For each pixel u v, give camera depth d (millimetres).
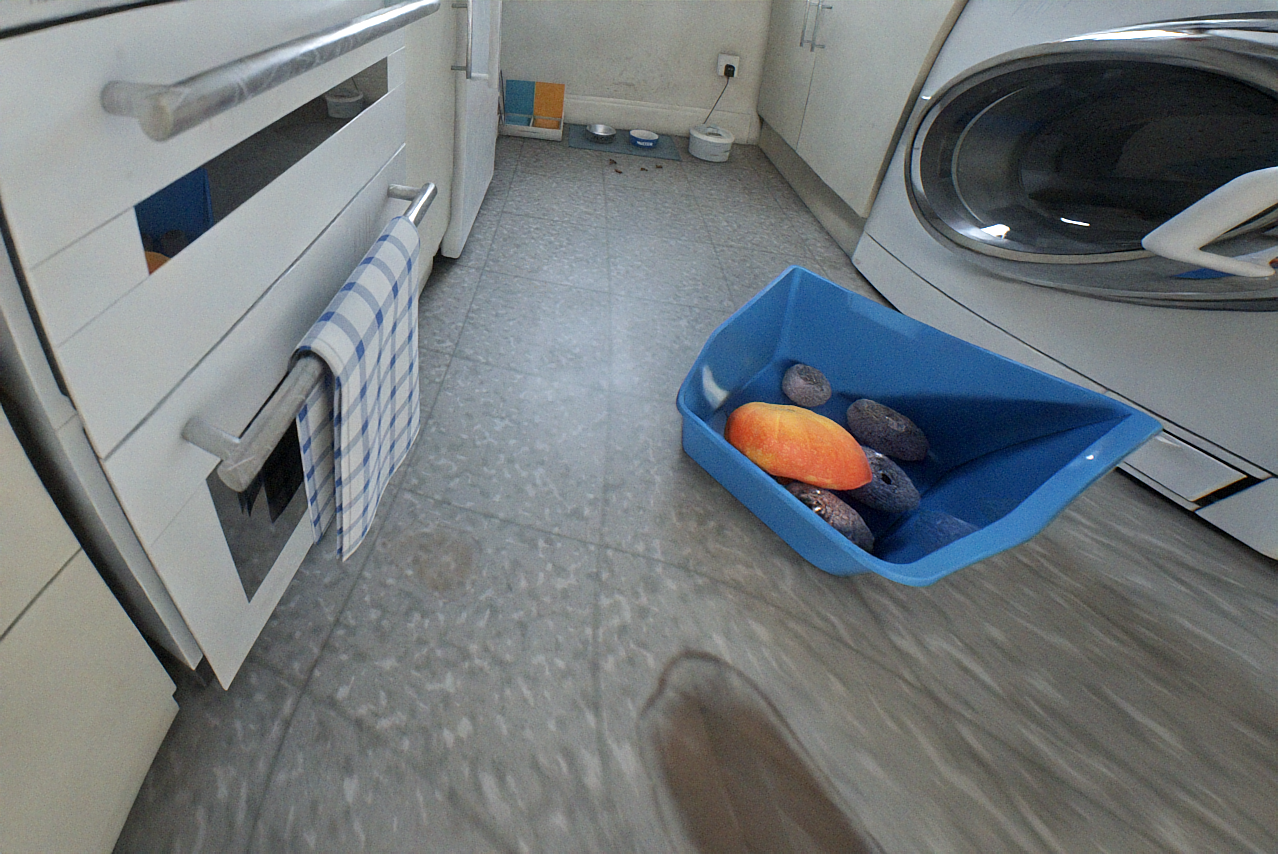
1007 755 420
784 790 388
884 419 626
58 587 255
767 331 785
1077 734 436
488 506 684
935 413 620
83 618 272
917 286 842
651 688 434
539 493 689
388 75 610
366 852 362
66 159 225
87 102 233
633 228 1383
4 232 239
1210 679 479
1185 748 443
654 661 452
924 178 816
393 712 438
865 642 462
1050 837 394
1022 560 533
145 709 334
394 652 498
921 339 620
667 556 550
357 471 436
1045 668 465
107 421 258
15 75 196
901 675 446
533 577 565
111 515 316
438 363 990
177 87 213
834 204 1188
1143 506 596
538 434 797
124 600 418
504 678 456
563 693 437
